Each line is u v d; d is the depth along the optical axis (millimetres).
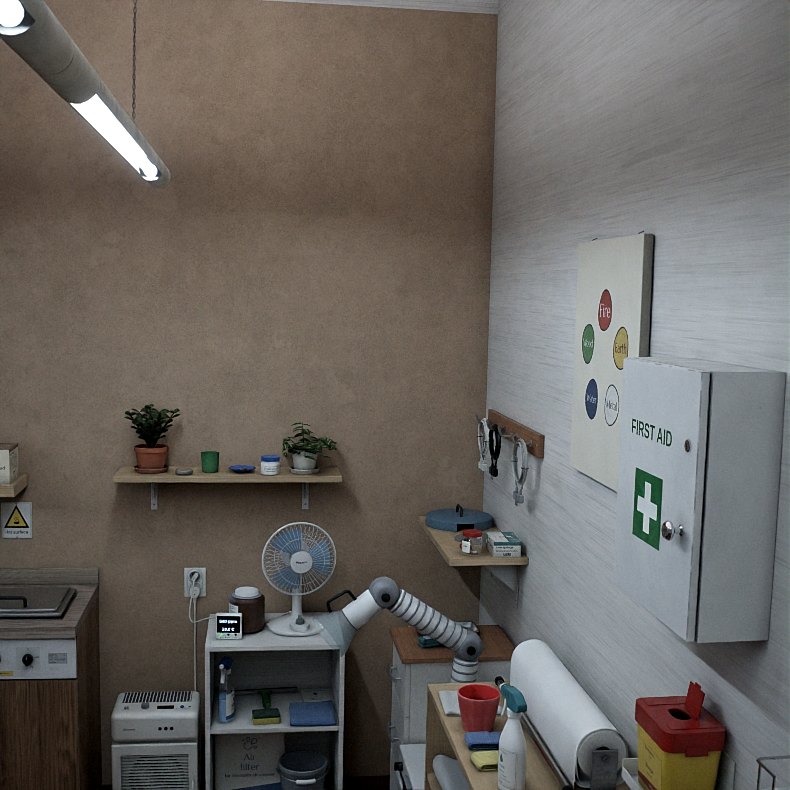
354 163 3663
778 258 1669
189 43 3543
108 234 3573
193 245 3616
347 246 3690
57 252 3556
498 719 2577
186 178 3589
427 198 3711
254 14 3563
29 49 1288
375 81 3643
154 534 3702
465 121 3700
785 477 1641
